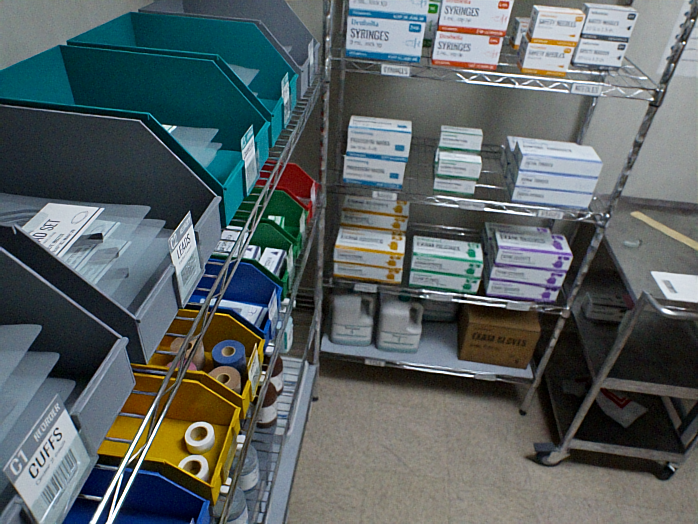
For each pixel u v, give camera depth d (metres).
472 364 2.044
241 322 0.973
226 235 1.154
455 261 1.734
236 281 1.096
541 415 2.138
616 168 1.941
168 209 0.652
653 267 1.583
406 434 2.024
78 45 0.818
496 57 1.337
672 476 1.949
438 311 2.194
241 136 0.849
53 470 0.357
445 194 2.090
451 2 1.268
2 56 0.841
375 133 1.498
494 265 1.723
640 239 1.684
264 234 1.206
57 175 0.642
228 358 0.931
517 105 1.843
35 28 0.909
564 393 2.030
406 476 1.881
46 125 0.602
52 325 0.435
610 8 1.357
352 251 1.758
